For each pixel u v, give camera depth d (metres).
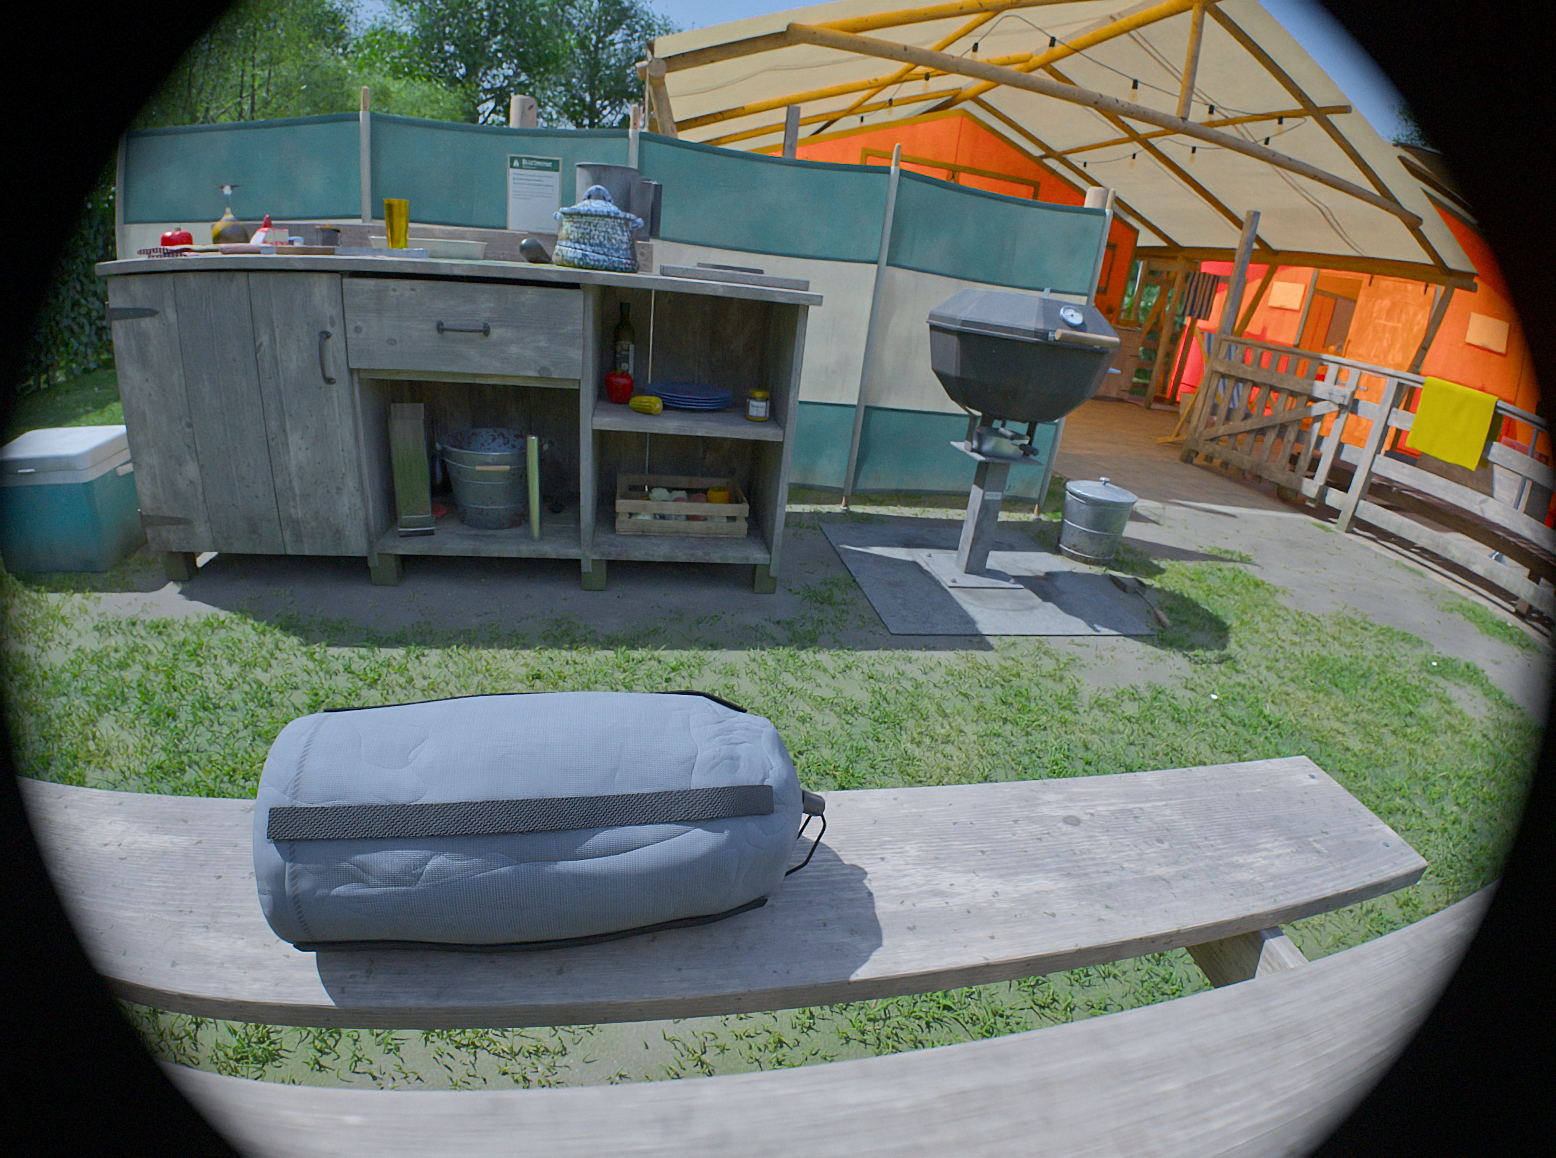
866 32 3.784
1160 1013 0.141
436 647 1.602
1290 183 5.159
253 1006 0.382
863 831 0.597
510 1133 0.108
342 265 1.461
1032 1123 0.118
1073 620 2.124
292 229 1.875
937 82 6.036
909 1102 0.121
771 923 0.499
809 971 0.465
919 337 2.640
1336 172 4.616
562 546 1.914
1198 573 2.642
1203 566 2.726
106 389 3.769
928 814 0.625
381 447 1.805
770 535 2.039
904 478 2.891
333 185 2.079
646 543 2.000
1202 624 2.178
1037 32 4.544
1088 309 1.879
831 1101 0.120
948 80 6.041
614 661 1.613
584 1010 0.429
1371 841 0.626
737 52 3.429
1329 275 7.708
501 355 1.630
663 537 2.059
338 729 0.413
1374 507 3.472
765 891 0.465
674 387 2.100
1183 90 3.793
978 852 0.587
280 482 1.648
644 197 1.837
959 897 0.539
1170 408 8.199
